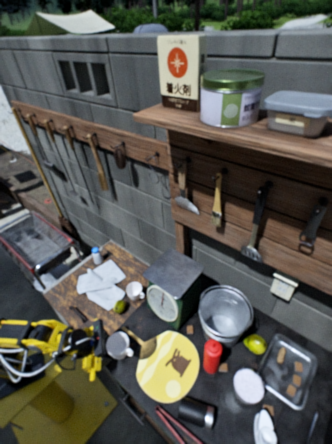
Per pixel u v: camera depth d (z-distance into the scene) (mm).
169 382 894
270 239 771
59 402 1347
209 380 893
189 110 653
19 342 778
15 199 3267
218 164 739
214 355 812
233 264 1061
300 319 974
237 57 627
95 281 1469
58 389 1343
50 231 1825
